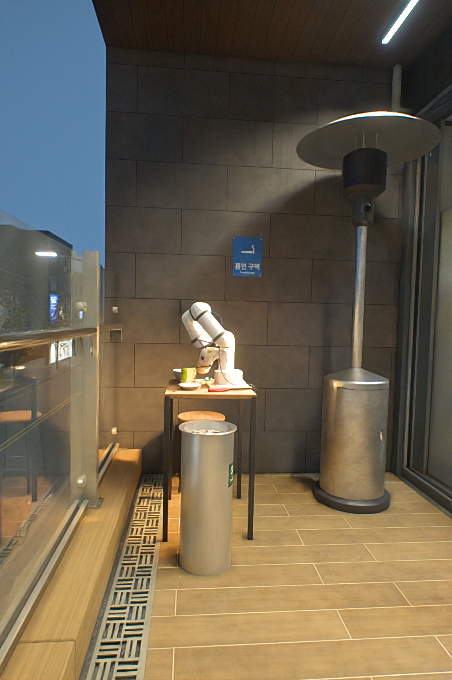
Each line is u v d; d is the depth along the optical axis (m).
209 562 1.790
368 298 2.980
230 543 1.871
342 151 2.721
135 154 2.781
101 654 1.361
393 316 3.004
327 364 2.982
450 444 2.784
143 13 2.415
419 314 2.906
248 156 2.847
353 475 2.419
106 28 2.549
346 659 1.365
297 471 3.010
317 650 1.399
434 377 2.977
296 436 2.994
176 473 2.934
